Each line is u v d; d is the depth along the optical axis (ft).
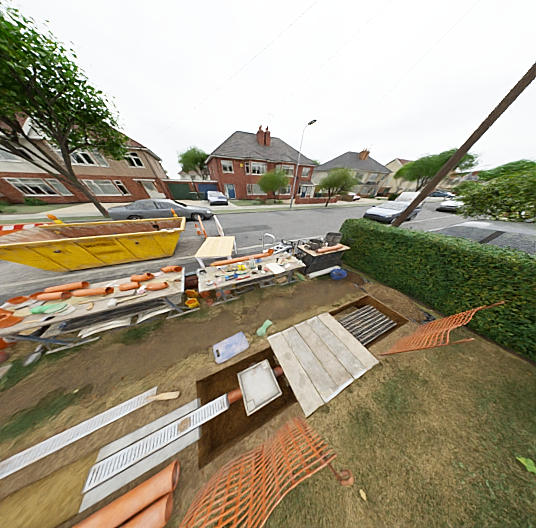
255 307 7.252
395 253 7.820
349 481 1.554
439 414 3.957
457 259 5.974
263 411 4.637
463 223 8.219
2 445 3.339
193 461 3.210
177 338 5.733
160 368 4.786
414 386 4.508
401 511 2.760
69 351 5.184
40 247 7.946
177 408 4.022
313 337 5.894
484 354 5.423
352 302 7.916
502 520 2.713
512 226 7.184
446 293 6.804
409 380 4.643
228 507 2.761
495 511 2.775
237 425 4.362
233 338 5.692
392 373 4.822
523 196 11.531
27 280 8.770
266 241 15.744
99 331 5.811
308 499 2.846
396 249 7.837
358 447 3.423
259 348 5.457
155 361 4.981
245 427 4.330
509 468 3.209
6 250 7.480
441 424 3.804
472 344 5.793
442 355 5.363
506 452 3.405
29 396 4.105
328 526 2.630
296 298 7.916
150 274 6.002
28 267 10.058
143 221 12.780
